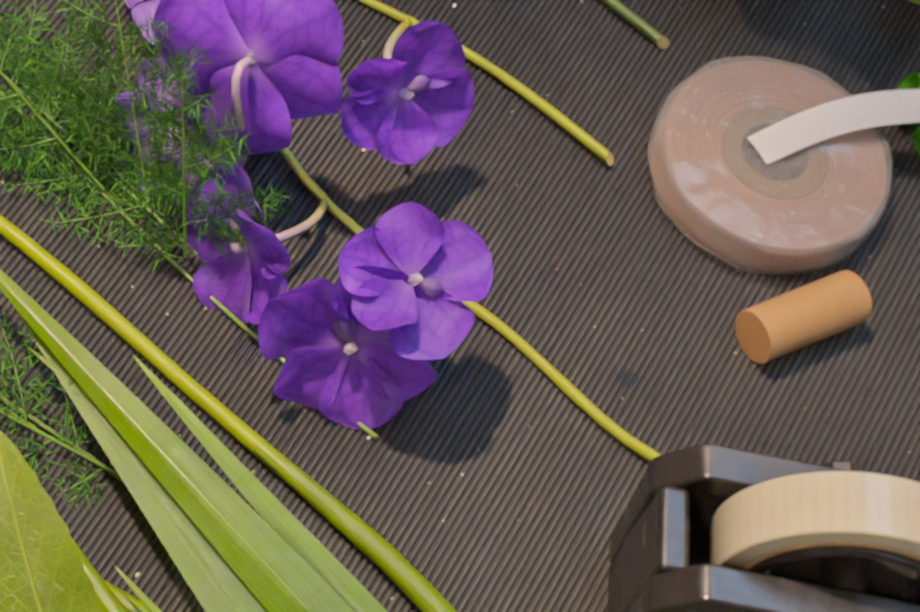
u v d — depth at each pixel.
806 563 0.854
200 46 0.935
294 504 0.918
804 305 0.974
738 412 0.971
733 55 1.073
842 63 1.078
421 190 1.007
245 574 0.870
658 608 0.831
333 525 0.912
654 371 0.977
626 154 1.035
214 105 0.950
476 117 1.034
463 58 0.965
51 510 0.820
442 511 0.927
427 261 0.902
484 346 0.970
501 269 0.992
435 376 0.919
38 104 0.964
